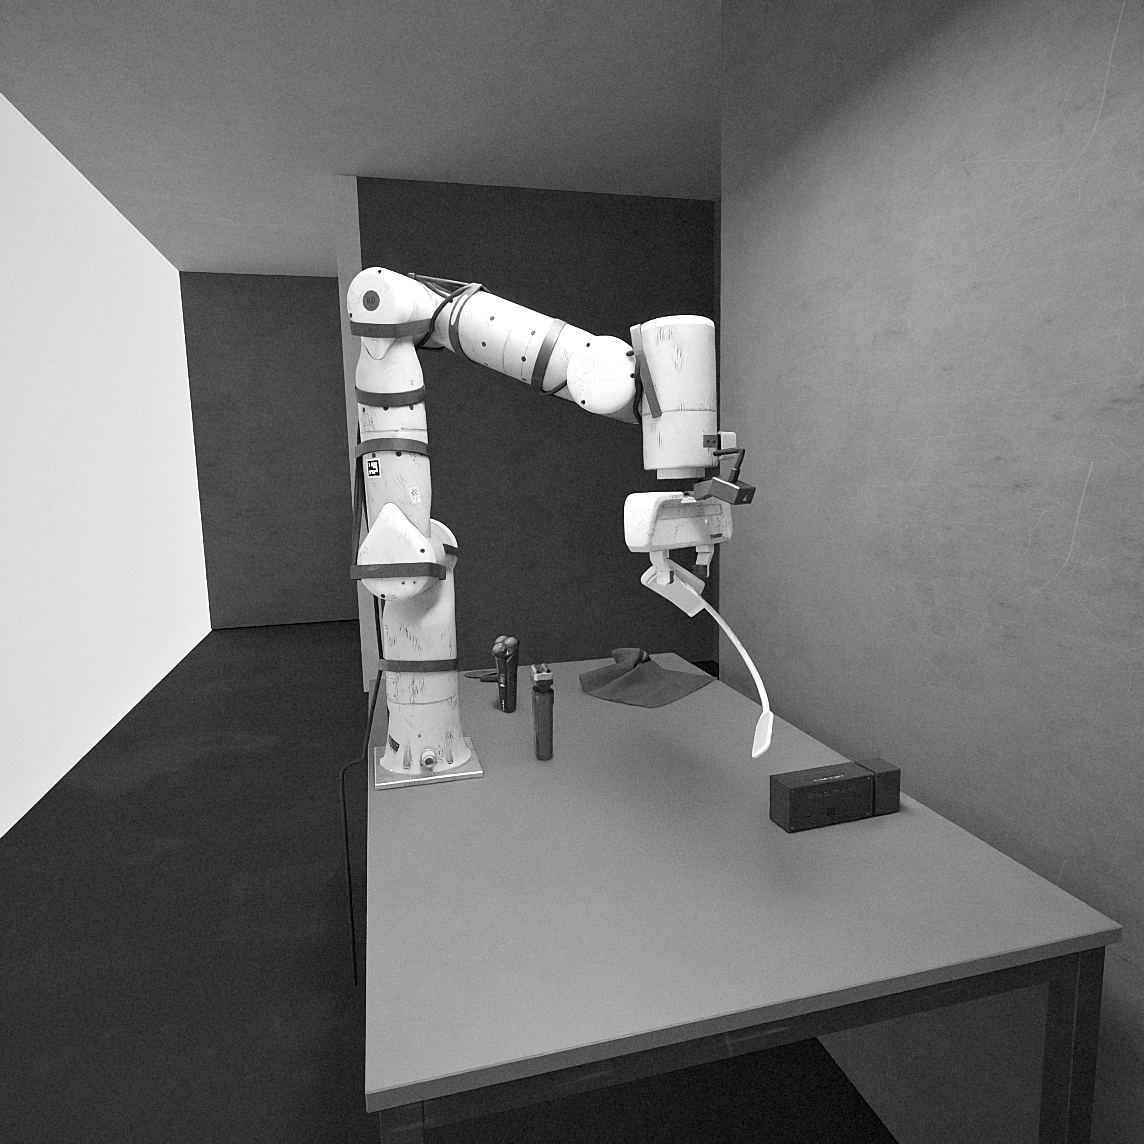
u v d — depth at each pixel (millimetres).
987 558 1105
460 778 1293
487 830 1113
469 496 4260
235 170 3799
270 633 5899
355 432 4066
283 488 6051
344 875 2361
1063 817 1004
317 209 4394
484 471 4263
